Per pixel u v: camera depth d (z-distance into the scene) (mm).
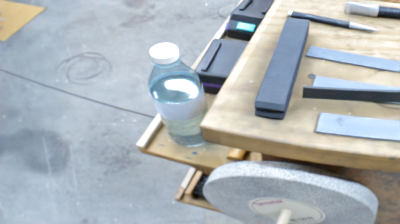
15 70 1375
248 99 353
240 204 404
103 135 1122
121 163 1025
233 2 1923
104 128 1151
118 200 895
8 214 764
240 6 754
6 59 1434
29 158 983
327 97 347
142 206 887
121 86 1348
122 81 1374
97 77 1384
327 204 360
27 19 1726
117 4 1887
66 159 1008
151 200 910
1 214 756
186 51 1559
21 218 764
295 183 345
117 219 832
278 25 466
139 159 1047
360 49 425
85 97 1278
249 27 716
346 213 366
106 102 1265
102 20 1749
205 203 632
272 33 451
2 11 1786
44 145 1046
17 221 750
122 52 1535
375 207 364
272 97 325
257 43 433
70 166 985
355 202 347
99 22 1733
